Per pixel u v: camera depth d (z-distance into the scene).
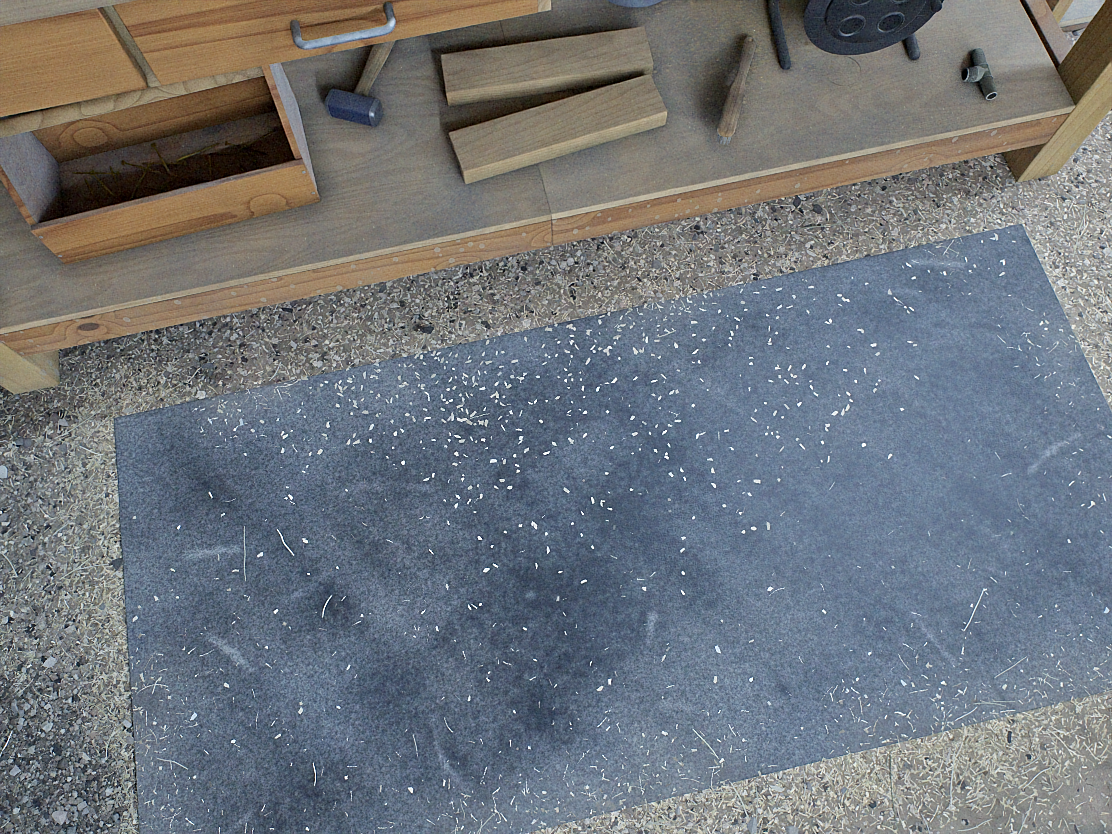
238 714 1.526
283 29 1.054
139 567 1.616
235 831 1.463
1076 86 1.624
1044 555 1.591
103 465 1.688
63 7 0.939
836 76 1.668
